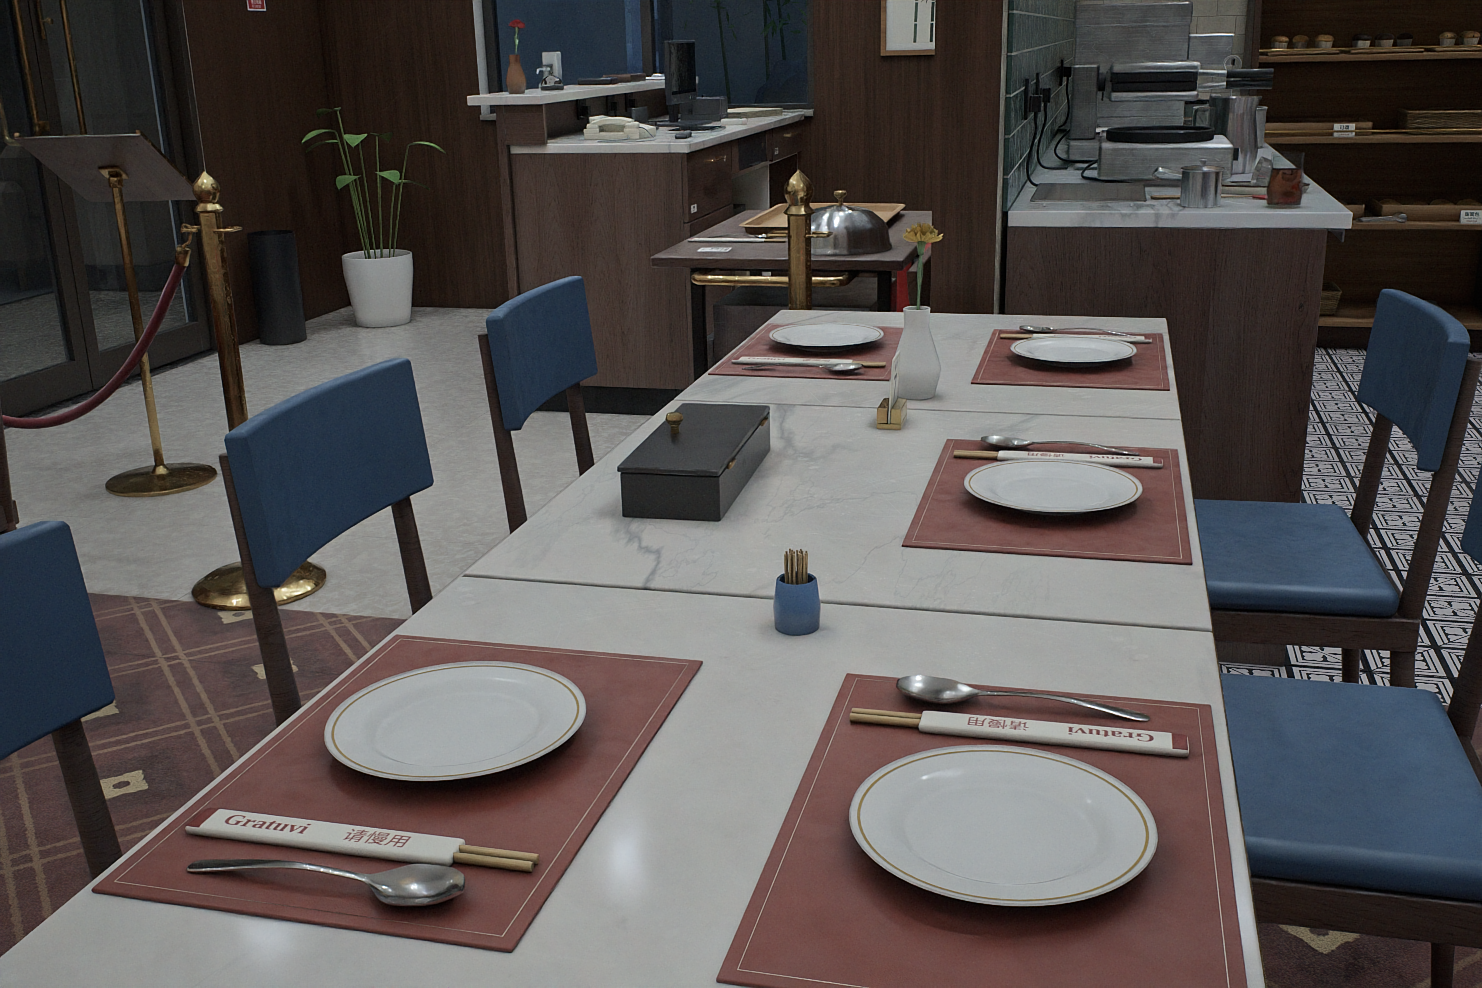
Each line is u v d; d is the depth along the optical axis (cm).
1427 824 143.4
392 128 683.3
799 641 121.3
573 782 98.5
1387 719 165.1
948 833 89.5
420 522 388.5
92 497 418.1
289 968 79.9
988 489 154.1
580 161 470.3
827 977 77.4
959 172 262.5
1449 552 346.8
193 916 85.0
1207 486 280.3
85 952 81.8
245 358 601.1
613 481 166.6
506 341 225.0
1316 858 139.8
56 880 224.5
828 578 135.1
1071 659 116.4
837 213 321.1
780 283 310.3
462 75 666.4
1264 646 287.2
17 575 127.7
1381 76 567.7
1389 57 534.0
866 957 79.0
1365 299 594.3
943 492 158.4
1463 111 535.2
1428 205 545.1
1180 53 423.7
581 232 477.7
